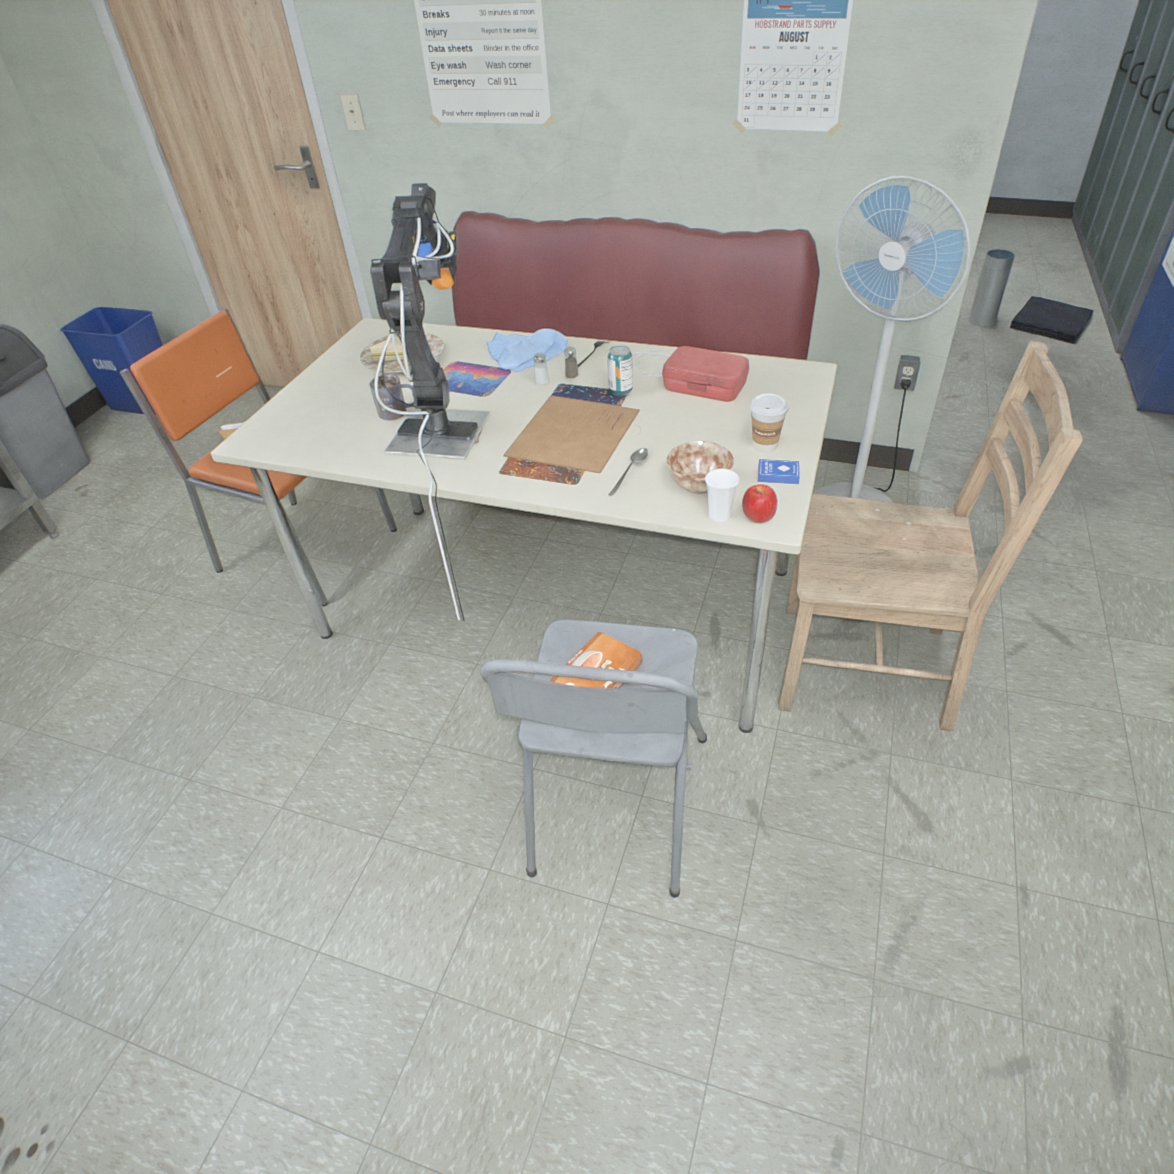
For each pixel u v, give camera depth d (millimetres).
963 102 2203
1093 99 4410
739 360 2082
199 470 2476
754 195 2549
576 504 1794
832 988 1707
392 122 2750
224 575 2823
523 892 1909
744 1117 1542
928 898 1838
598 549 2808
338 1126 1567
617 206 2710
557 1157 1511
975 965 1722
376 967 1796
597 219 2684
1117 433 3148
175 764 2236
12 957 1849
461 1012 1716
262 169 3045
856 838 1959
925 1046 1612
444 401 1961
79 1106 1610
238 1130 1569
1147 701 2201
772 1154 1493
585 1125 1548
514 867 1957
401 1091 1608
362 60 2637
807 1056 1614
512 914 1870
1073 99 4440
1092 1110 1507
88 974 1813
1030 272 4293
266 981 1784
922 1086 1560
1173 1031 1596
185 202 3254
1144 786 2010
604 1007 1708
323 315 3430
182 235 3353
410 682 2411
